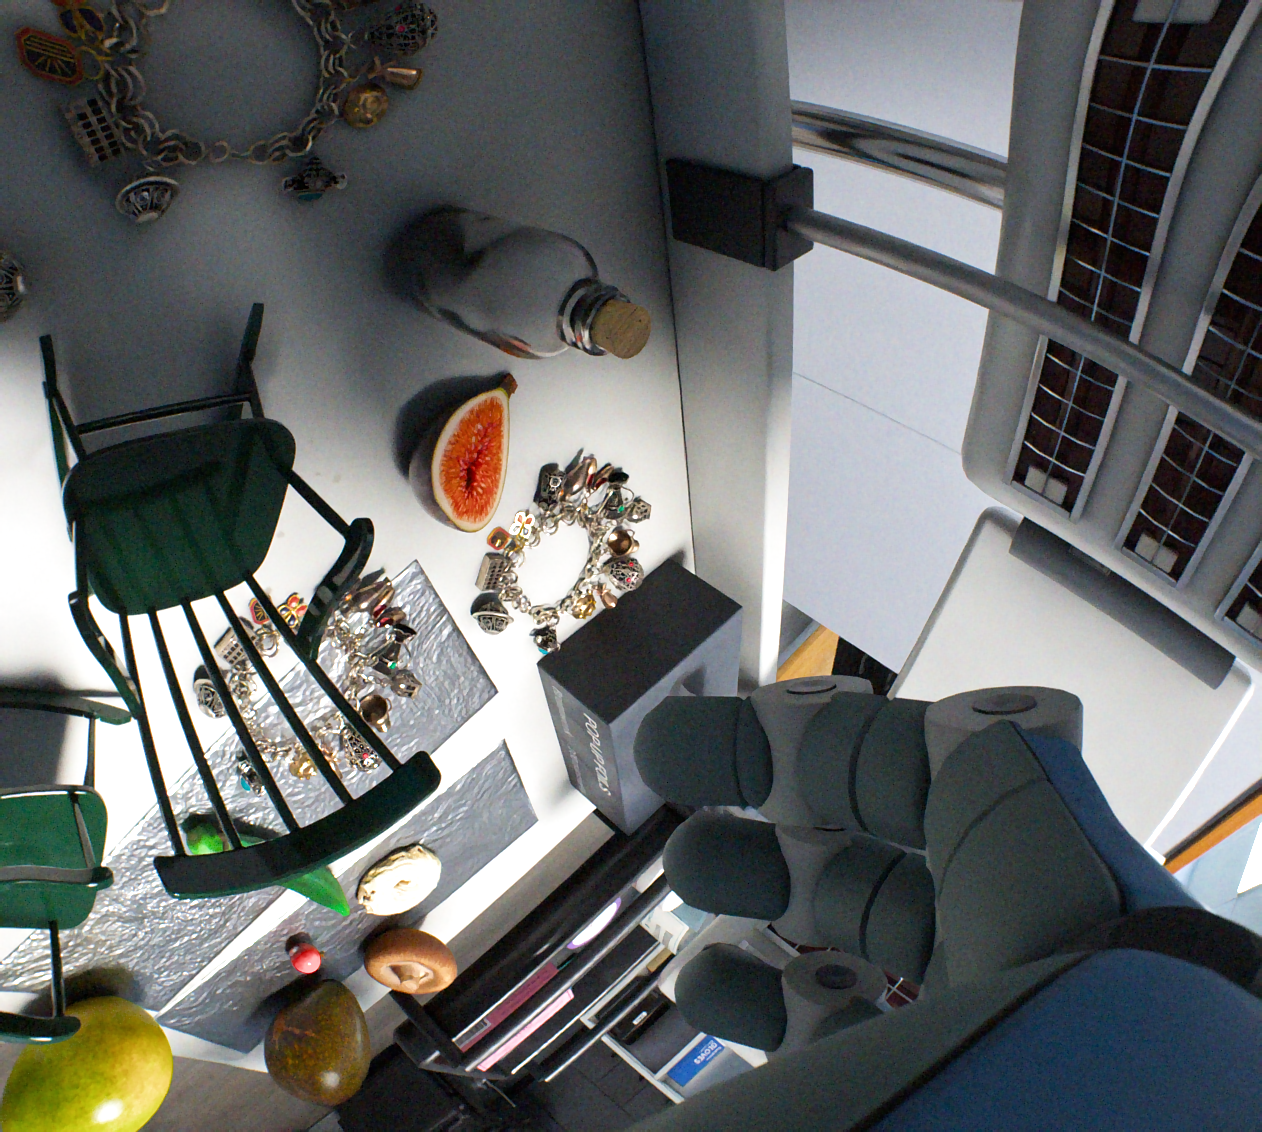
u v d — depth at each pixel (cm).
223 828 14.5
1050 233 23.7
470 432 27.8
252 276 19.7
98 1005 25.1
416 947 43.0
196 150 15.7
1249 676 31.0
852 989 14.2
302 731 17.3
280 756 30.6
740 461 39.1
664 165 28.9
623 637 43.2
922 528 89.0
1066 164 21.0
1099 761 37.2
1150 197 19.1
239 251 18.9
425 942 43.7
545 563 38.4
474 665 38.2
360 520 17.1
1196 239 18.8
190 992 32.4
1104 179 20.1
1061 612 38.2
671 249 32.3
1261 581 24.0
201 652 17.5
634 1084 414.1
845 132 33.4
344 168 19.9
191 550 17.8
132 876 26.2
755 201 26.4
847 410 86.3
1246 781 65.5
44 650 19.3
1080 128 19.2
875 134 32.3
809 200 27.4
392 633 31.8
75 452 14.4
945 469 80.3
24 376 15.1
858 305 74.8
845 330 78.5
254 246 19.2
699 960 16.0
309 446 24.8
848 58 53.8
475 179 23.7
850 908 13.3
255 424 17.3
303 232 20.2
